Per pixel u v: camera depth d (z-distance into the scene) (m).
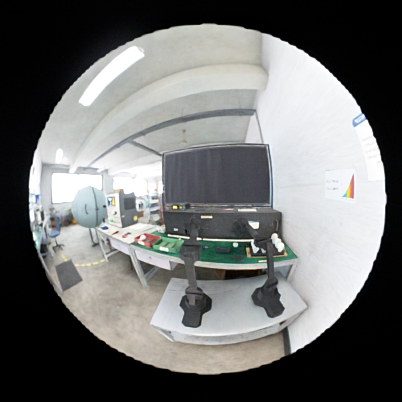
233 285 0.627
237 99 1.442
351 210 0.180
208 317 0.354
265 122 1.238
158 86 0.826
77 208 0.994
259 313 0.326
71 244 1.106
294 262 0.595
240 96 1.343
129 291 0.822
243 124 2.356
